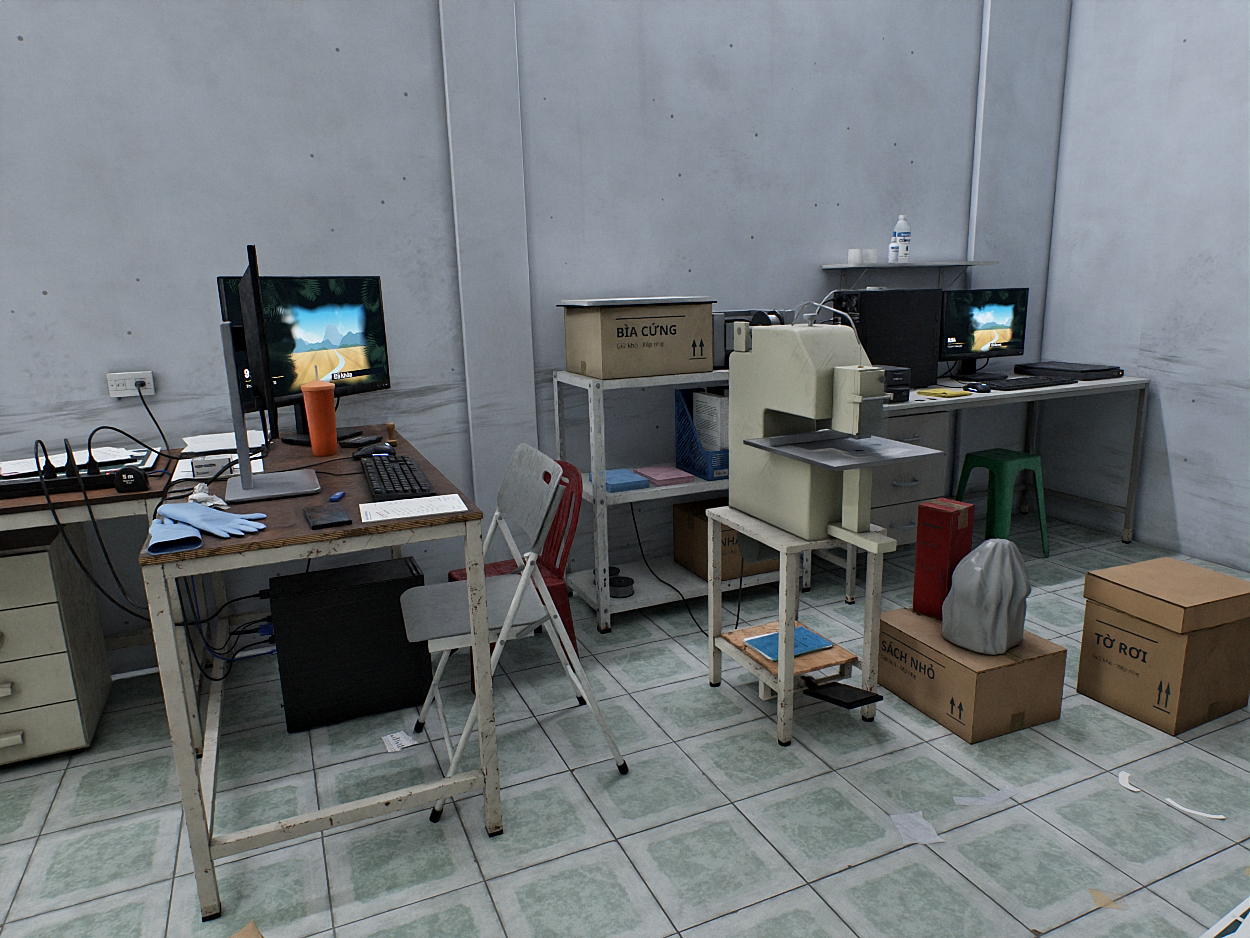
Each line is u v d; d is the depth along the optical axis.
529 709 2.404
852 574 3.084
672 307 2.783
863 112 3.441
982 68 3.621
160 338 2.565
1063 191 3.877
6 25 2.267
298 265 2.683
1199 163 3.314
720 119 3.185
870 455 1.923
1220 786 1.954
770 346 2.117
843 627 2.910
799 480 2.069
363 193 2.719
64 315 2.452
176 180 2.499
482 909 1.631
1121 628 2.261
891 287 3.681
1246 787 1.948
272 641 2.380
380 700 2.380
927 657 2.275
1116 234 3.665
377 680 2.365
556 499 1.830
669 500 3.431
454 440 3.009
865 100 3.433
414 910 1.633
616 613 3.091
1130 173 3.575
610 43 2.953
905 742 2.177
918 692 2.327
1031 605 3.058
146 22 2.392
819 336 2.025
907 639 2.347
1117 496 3.807
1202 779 1.983
